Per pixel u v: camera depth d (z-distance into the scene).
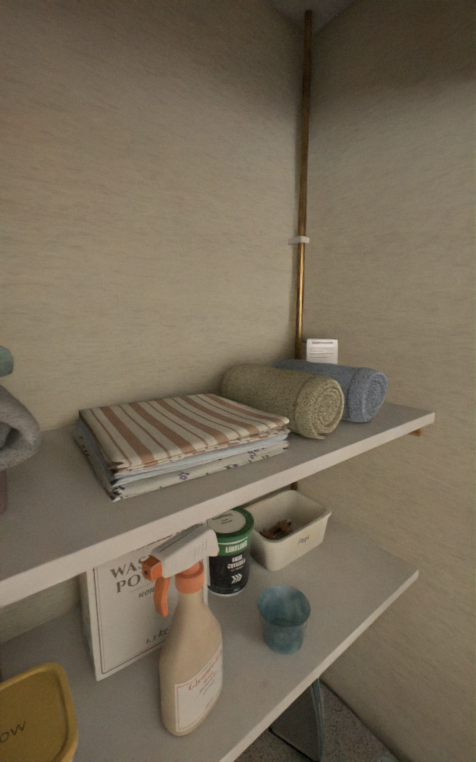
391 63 0.574
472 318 0.521
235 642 0.488
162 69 0.517
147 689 0.426
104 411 0.461
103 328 0.515
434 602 0.614
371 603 0.554
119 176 0.500
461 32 0.494
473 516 0.549
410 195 0.573
